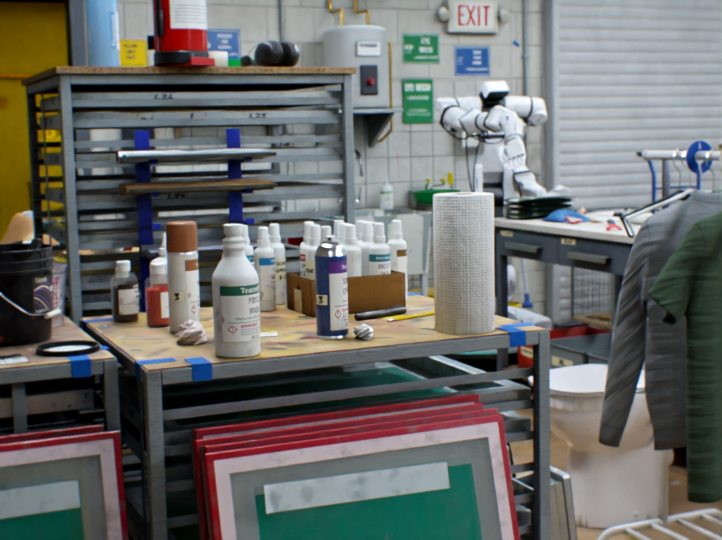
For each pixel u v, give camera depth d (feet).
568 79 23.976
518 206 17.172
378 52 20.984
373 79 20.978
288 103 10.959
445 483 6.996
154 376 6.738
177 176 12.684
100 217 20.531
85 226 10.314
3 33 34.250
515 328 7.808
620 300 9.755
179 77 10.430
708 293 9.160
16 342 7.575
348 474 6.770
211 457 6.479
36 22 34.592
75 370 7.040
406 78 22.645
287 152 11.078
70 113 10.079
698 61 25.257
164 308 8.225
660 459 10.856
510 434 7.860
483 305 7.649
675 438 9.993
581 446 12.370
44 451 6.788
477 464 7.106
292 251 11.123
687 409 9.295
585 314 24.582
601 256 14.952
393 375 9.019
